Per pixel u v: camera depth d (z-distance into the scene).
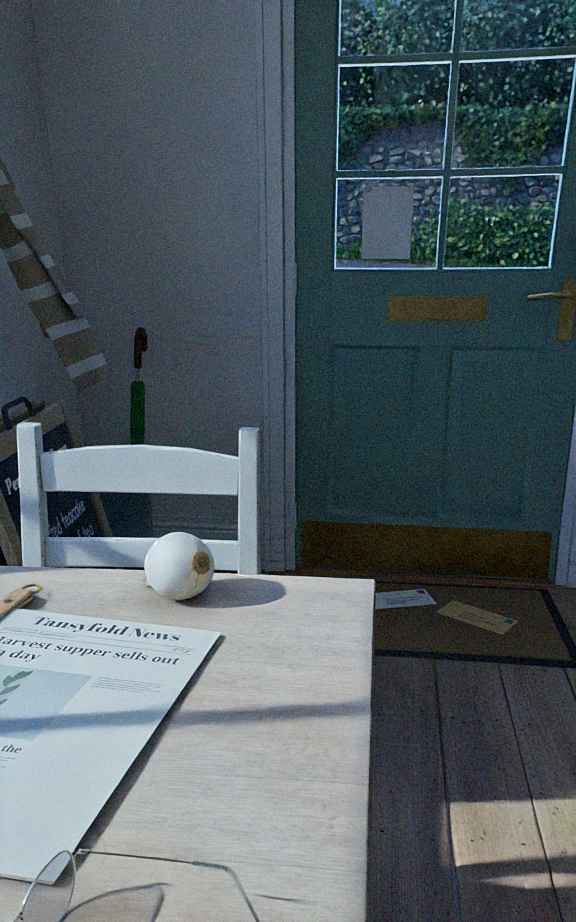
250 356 2.557
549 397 2.499
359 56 2.266
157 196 2.433
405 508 2.683
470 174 2.327
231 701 0.753
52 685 0.771
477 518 2.658
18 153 2.234
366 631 0.884
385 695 2.048
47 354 2.425
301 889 0.548
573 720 1.966
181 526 2.757
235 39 2.280
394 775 1.758
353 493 2.678
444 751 1.841
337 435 2.623
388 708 1.994
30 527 1.226
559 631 2.376
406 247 2.419
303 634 0.876
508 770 1.783
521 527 2.647
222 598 0.961
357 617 0.915
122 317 2.563
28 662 0.810
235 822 0.606
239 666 0.812
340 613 0.924
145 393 2.637
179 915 0.530
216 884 0.552
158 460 1.204
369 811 0.620
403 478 2.646
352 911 0.533
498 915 1.427
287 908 0.534
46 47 2.342
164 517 2.767
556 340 2.442
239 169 2.383
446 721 1.948
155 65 2.323
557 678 2.142
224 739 0.699
